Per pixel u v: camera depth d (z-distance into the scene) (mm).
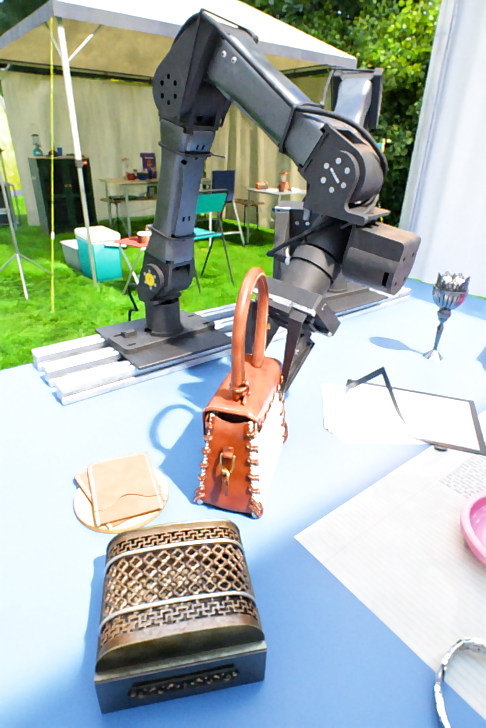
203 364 757
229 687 310
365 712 299
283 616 358
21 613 354
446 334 909
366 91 763
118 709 295
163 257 663
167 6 3436
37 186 5355
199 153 593
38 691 305
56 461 521
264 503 470
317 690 310
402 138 5088
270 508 464
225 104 572
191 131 556
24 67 5133
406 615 362
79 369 695
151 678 285
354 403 655
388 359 795
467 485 503
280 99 465
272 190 4946
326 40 6145
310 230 492
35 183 5393
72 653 328
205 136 577
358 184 443
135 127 6065
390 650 337
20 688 306
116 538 353
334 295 978
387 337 886
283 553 413
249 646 297
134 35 5156
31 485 484
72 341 754
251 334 522
